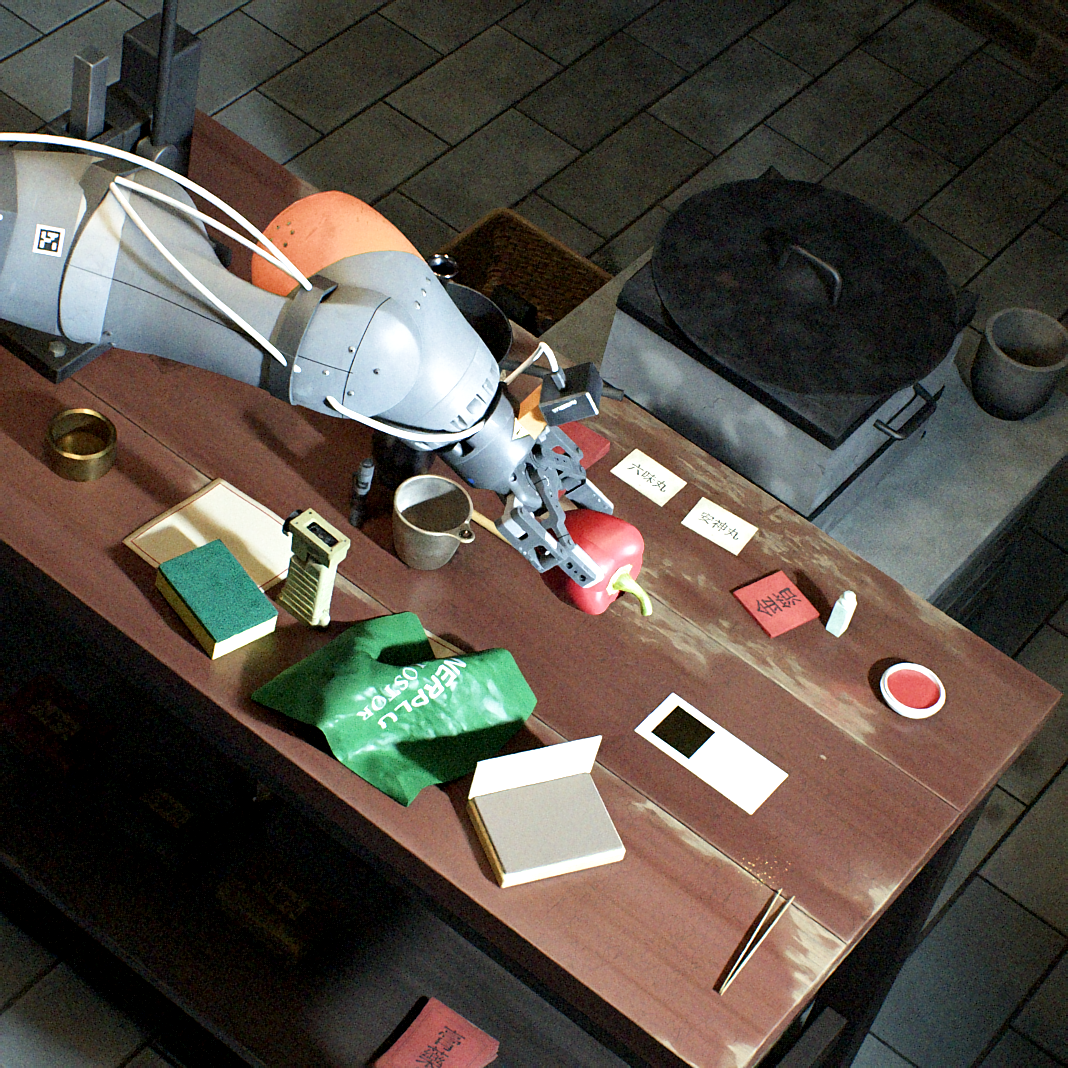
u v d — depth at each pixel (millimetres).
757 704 2565
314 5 4422
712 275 3147
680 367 3143
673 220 3199
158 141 2632
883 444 3249
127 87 2669
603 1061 2927
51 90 4169
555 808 2415
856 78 4554
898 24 4677
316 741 2443
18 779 3031
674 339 3120
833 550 2715
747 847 2451
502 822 2395
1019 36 4652
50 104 4147
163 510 2591
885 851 2477
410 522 2622
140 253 1953
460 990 2953
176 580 2492
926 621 2674
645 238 4190
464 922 2458
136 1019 3131
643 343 3160
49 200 1943
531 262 3987
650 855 2426
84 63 2545
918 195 4380
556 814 2411
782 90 4497
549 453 2136
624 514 2696
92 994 3142
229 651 2490
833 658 2620
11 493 2571
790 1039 3273
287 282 1992
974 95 4583
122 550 2549
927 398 3198
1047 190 4448
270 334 1951
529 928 2351
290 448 2674
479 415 2058
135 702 3130
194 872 2992
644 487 2724
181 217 1969
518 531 2079
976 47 4675
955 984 3370
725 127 4406
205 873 2993
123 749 3084
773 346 3085
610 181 4265
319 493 2641
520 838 2387
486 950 2460
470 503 2573
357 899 3007
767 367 3061
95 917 2931
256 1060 2853
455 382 2035
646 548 2671
